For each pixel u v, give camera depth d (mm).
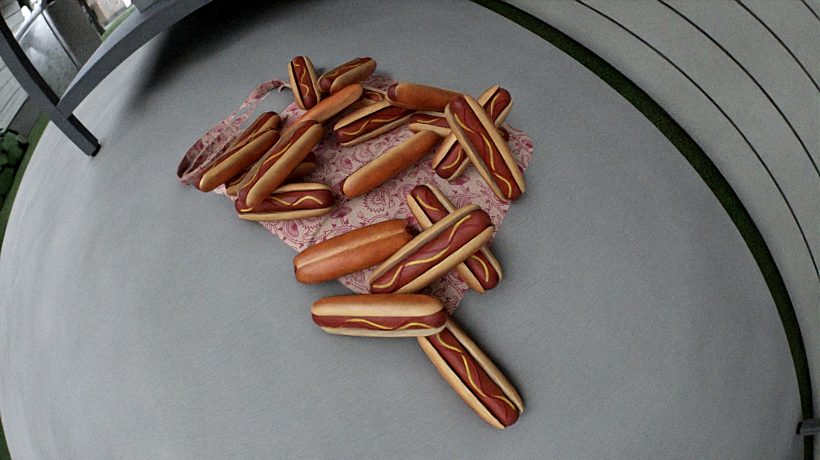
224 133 417
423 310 230
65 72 790
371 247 287
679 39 322
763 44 145
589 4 462
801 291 179
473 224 252
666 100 435
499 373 238
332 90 353
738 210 336
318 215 318
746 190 317
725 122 315
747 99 240
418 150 335
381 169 318
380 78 470
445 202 308
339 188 357
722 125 325
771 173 239
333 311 254
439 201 313
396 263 280
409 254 278
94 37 1007
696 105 367
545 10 583
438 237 266
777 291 240
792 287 209
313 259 288
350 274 309
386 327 246
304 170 346
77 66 875
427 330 245
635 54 444
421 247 277
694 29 275
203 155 391
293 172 342
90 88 344
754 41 161
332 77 351
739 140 297
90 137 434
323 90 357
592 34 513
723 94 291
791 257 213
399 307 237
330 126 410
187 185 380
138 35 371
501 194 333
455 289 298
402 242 291
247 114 448
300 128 328
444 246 258
